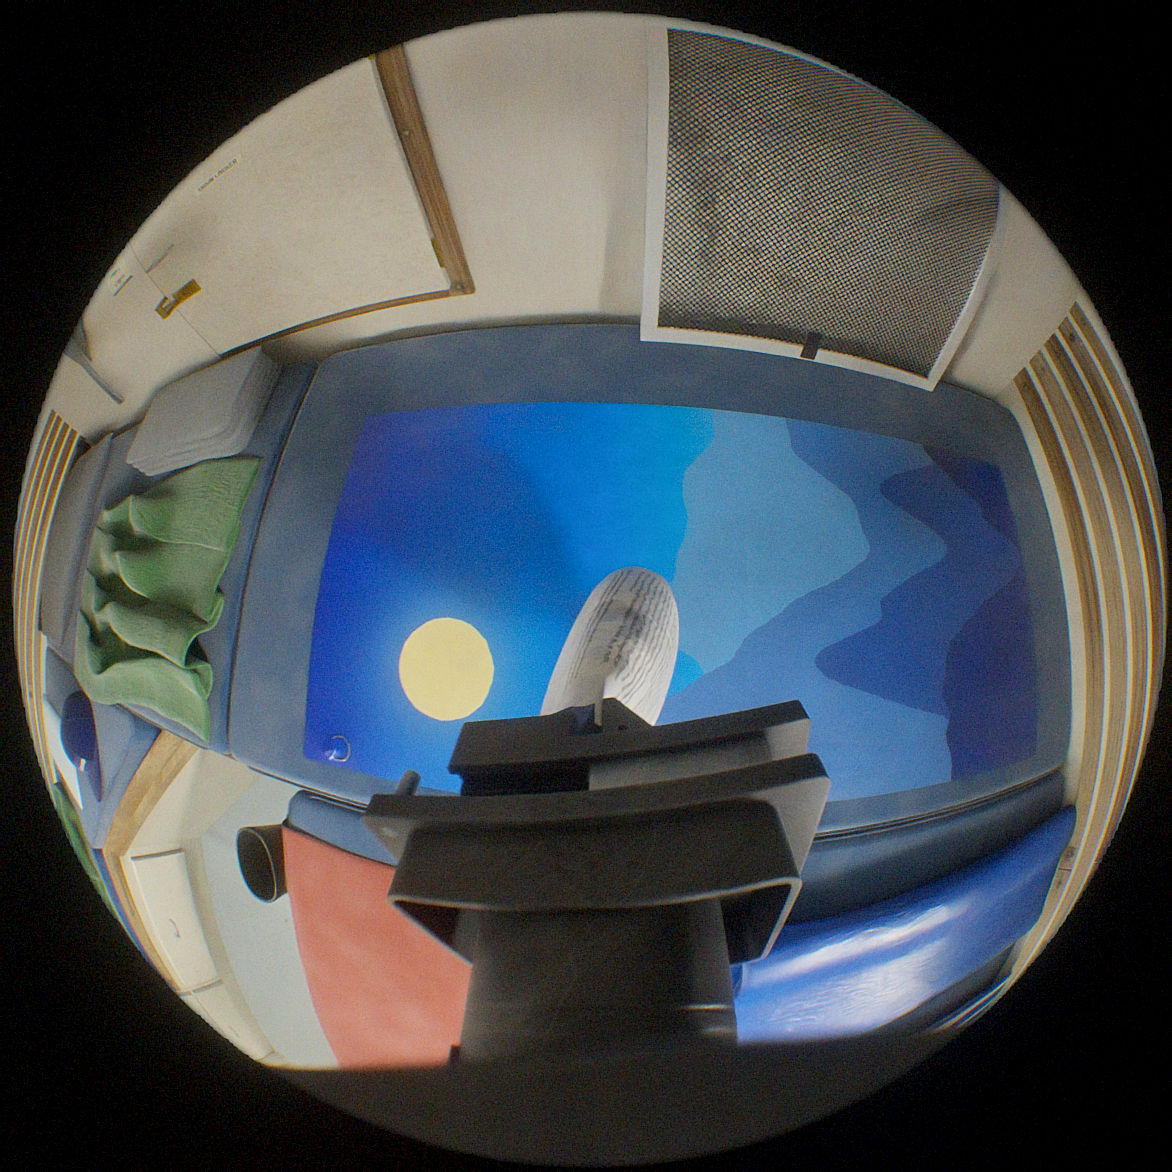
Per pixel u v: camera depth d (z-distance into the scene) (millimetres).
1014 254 232
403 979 332
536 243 455
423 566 455
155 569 458
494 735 103
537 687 418
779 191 330
